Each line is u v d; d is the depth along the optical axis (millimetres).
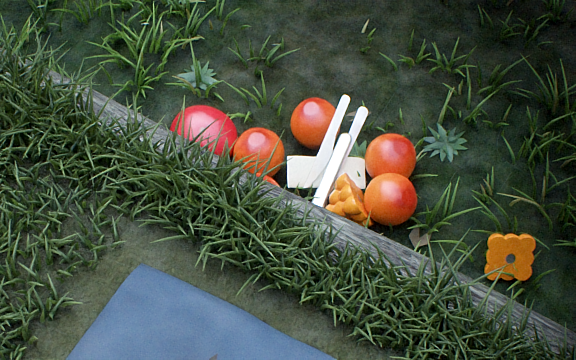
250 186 1123
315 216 1184
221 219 1126
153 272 1122
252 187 1143
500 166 1634
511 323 1042
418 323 1056
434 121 1691
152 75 1778
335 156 1606
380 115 1703
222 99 1707
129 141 1206
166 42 1773
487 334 1050
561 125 1675
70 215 1173
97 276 1127
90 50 1820
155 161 1185
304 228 1096
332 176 1597
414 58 1772
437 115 1698
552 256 1536
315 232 1092
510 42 1784
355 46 1793
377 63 1768
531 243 1481
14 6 1896
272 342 1069
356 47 1792
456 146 1658
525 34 1786
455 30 1806
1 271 1114
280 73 1766
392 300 1076
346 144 1609
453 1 1847
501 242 1483
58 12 1879
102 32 1843
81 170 1190
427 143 1666
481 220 1578
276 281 1094
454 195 1572
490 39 1790
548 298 1496
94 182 1197
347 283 1105
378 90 1734
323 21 1831
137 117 1282
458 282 1060
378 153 1574
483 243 1555
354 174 1620
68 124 1250
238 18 1844
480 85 1723
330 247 1121
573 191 1600
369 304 1059
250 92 1745
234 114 1682
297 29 1822
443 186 1618
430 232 1557
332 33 1813
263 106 1726
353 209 1533
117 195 1174
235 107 1728
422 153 1656
